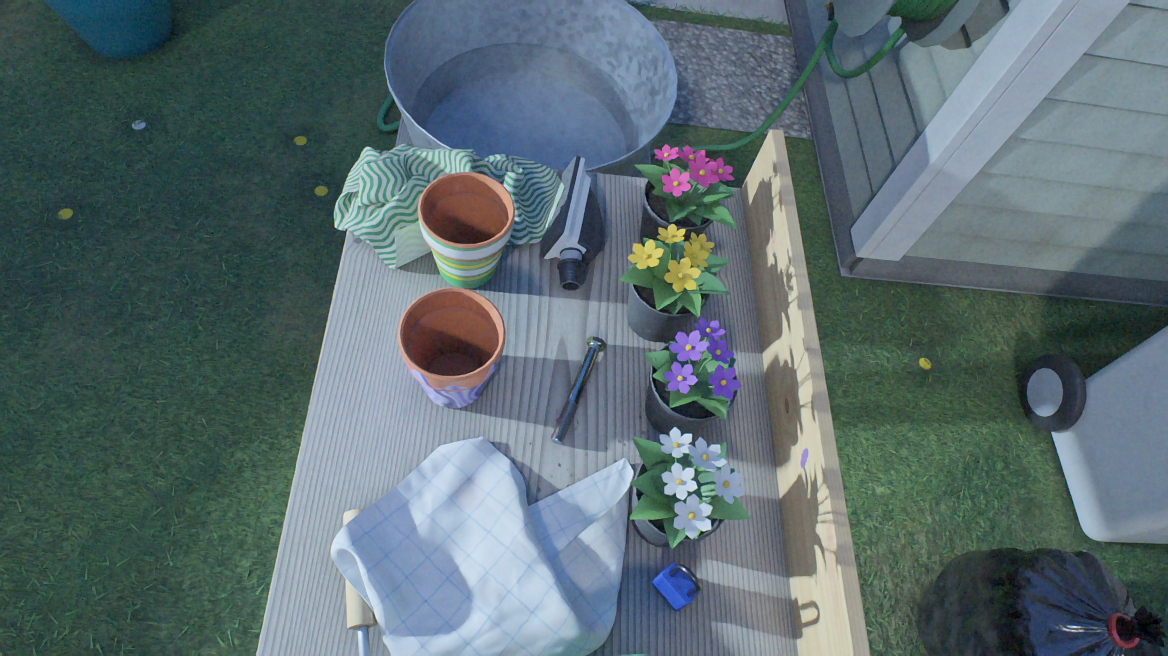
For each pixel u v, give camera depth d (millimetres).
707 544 780
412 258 891
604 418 836
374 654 682
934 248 1934
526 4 1490
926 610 1534
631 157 1264
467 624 687
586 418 832
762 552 784
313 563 714
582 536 746
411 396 815
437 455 782
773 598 761
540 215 964
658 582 731
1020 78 1413
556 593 695
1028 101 1464
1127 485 1605
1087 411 1737
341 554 685
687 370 721
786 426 813
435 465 776
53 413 1544
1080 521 1741
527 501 775
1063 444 1810
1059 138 1567
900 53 1815
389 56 1282
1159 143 1577
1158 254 1938
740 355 904
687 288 775
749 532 793
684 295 813
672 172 852
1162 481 1514
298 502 741
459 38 1485
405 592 691
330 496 748
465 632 682
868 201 1938
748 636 738
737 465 830
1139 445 1579
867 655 629
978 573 1433
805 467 755
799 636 735
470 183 850
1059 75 1404
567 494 781
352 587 681
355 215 921
